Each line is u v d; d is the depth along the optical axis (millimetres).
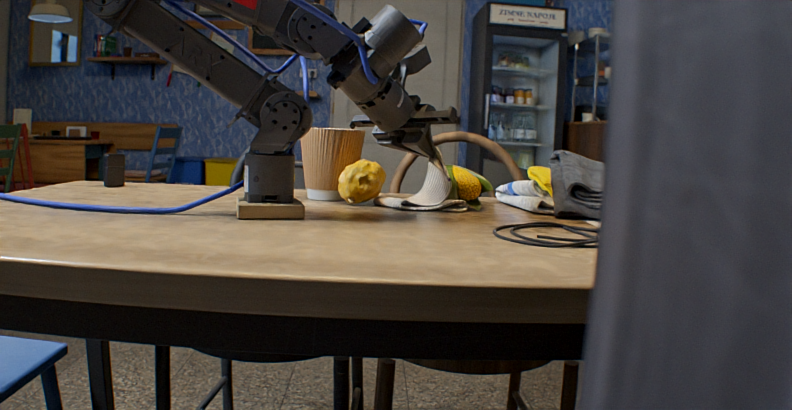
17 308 447
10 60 4308
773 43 70
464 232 627
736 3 79
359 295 407
